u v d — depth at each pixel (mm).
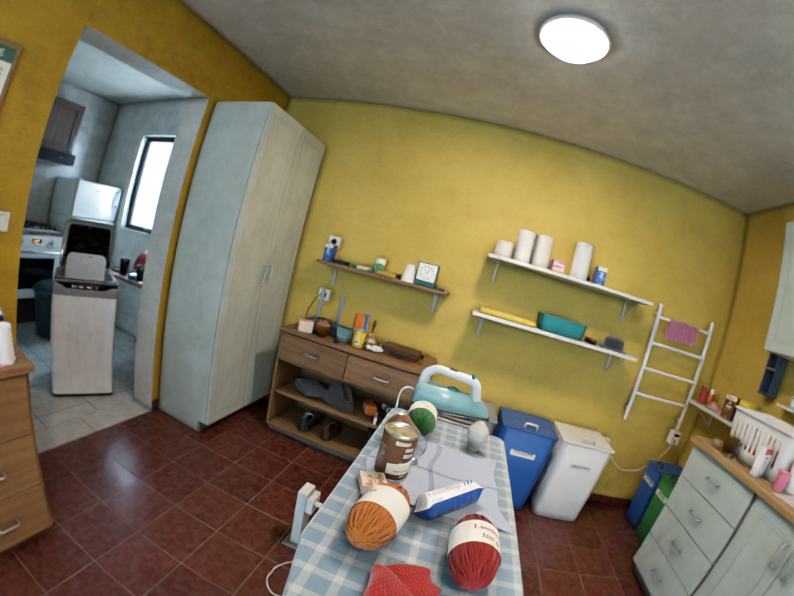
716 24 677
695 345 2050
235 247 1858
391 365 2057
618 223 2127
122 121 2981
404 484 697
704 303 2017
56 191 2544
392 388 2071
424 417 909
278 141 1916
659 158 1815
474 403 1181
